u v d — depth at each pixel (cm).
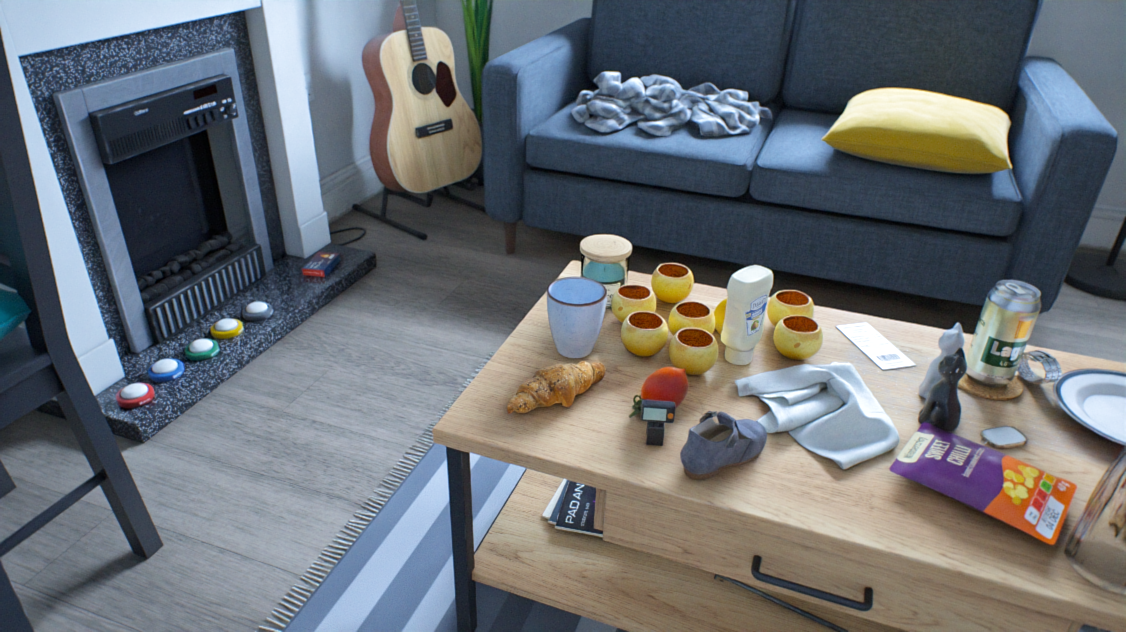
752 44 234.5
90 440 120.5
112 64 164.7
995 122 191.9
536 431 102.7
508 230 241.5
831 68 228.9
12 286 109.8
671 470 96.7
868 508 91.9
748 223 208.8
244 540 141.0
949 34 216.2
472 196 287.5
